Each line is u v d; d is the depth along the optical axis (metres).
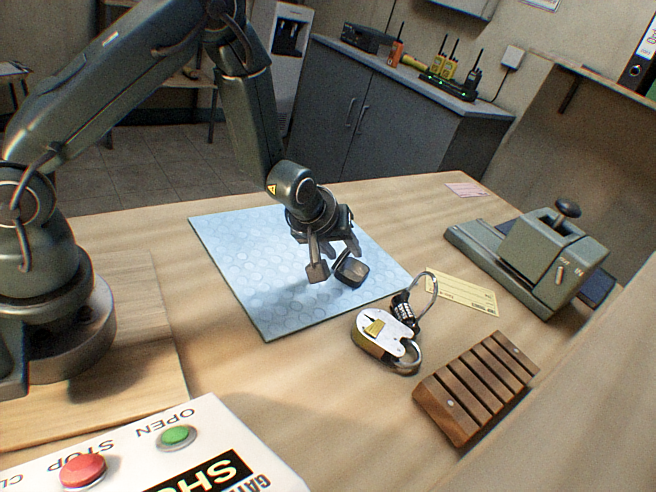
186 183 2.139
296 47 2.651
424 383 0.472
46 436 0.329
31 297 0.331
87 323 0.389
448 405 0.454
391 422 0.461
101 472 0.276
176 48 0.266
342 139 2.024
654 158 1.280
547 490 0.161
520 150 1.707
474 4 1.617
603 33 1.314
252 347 0.496
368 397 0.482
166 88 2.538
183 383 0.418
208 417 0.358
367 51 1.918
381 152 1.824
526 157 1.692
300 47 2.616
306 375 0.484
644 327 0.299
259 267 0.615
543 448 0.179
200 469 0.284
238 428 0.336
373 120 1.821
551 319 0.725
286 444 0.406
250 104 0.353
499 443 0.176
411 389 0.509
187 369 0.445
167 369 0.425
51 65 2.021
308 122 2.226
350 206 0.861
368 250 0.734
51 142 0.267
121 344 0.433
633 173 1.351
